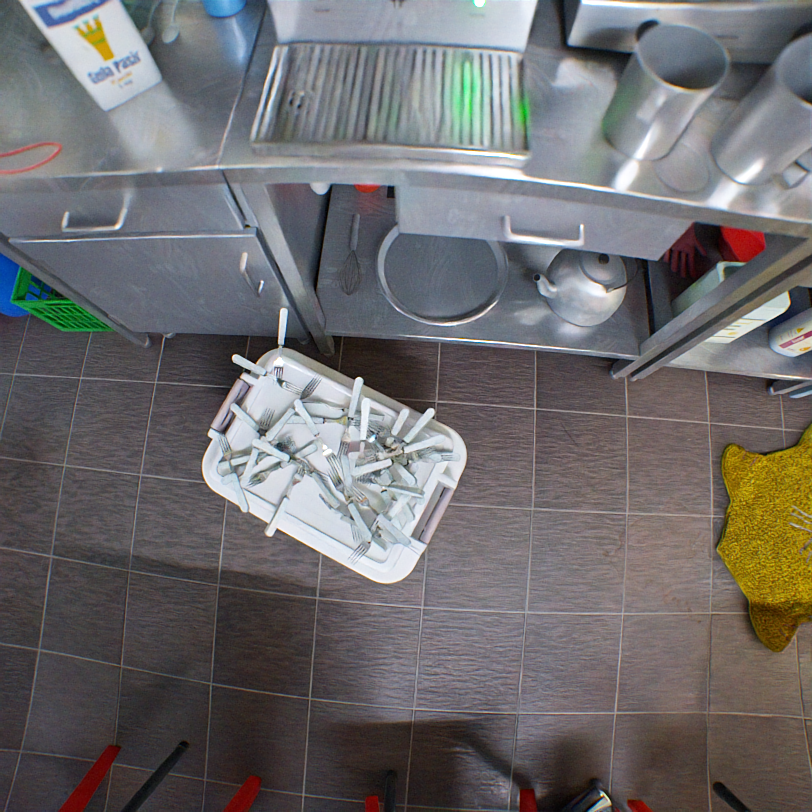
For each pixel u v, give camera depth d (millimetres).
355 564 1054
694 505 1358
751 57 622
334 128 613
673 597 1303
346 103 596
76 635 1304
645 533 1345
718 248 1320
